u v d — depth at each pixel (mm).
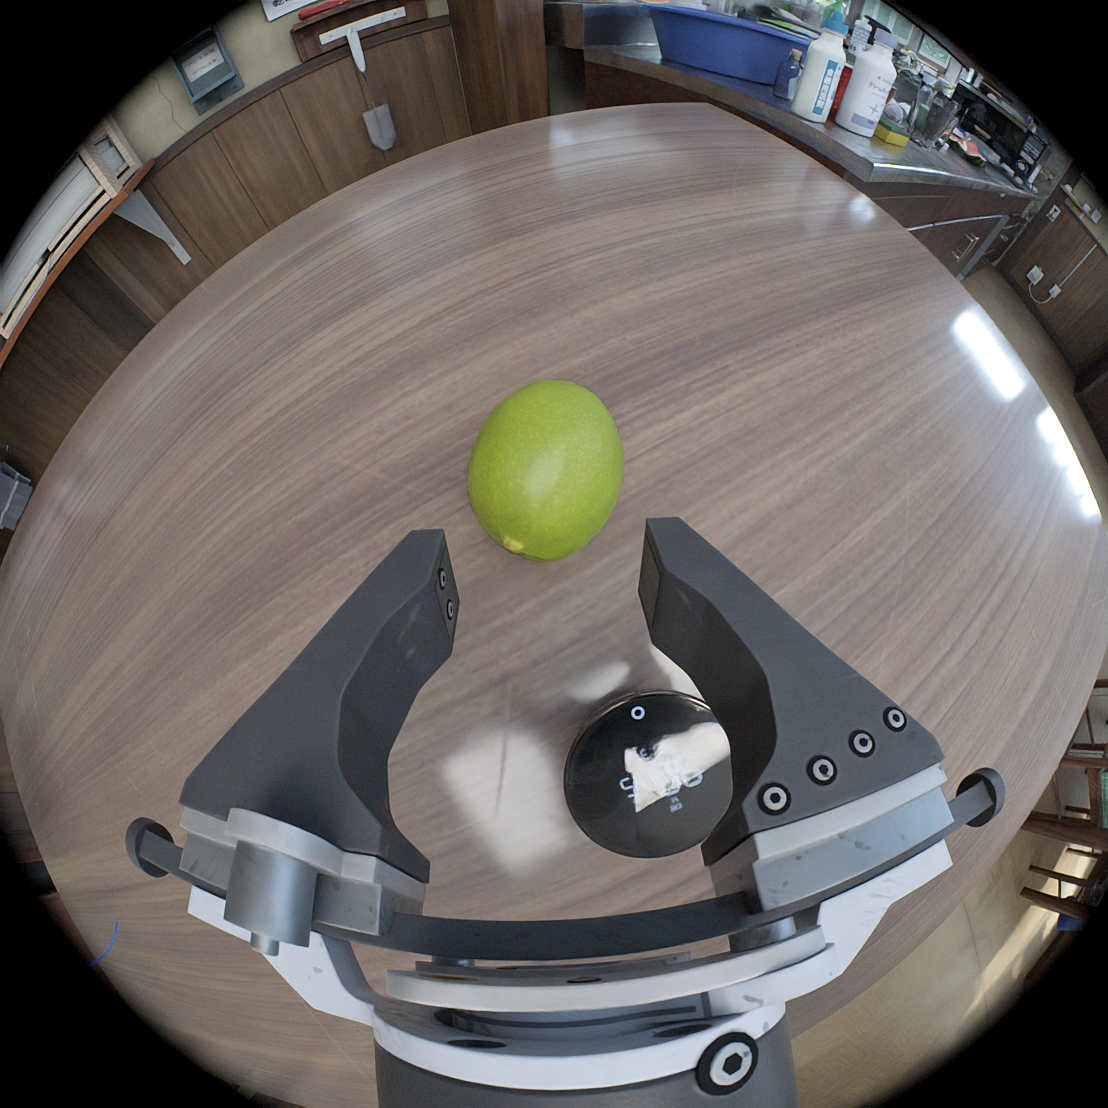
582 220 245
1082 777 695
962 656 167
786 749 57
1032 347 1266
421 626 92
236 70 203
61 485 219
